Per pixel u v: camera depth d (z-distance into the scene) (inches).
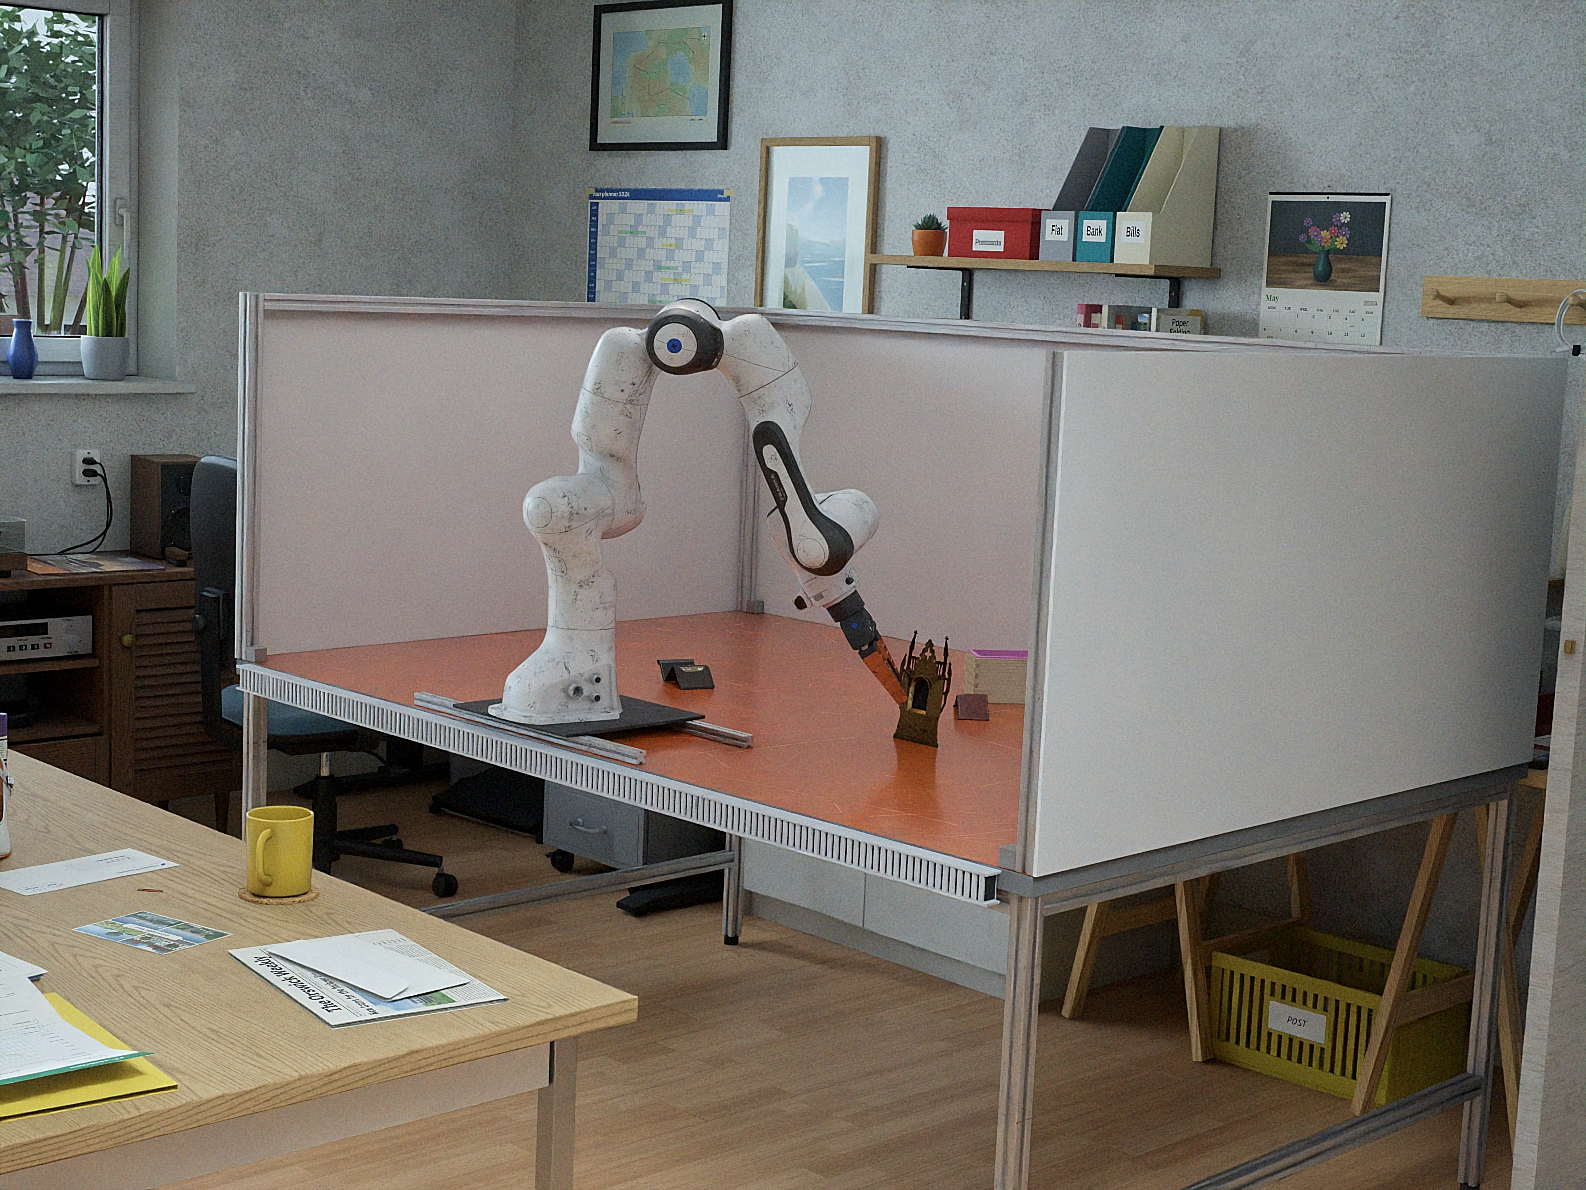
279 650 173.51
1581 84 175.78
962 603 188.86
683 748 146.19
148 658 227.94
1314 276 193.53
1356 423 134.14
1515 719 152.01
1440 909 188.74
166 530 235.32
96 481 239.64
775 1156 159.62
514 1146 159.30
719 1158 158.81
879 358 193.61
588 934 210.20
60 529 239.01
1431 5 184.44
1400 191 187.44
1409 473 138.91
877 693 168.39
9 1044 88.68
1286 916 199.60
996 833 127.50
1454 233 184.19
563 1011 96.36
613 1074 174.29
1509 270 180.96
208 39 243.32
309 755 262.35
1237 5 197.62
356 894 112.46
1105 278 209.56
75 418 238.58
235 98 246.30
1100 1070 180.05
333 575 176.02
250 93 247.43
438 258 266.33
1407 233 187.21
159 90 244.60
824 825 128.06
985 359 185.52
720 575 204.23
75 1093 84.00
